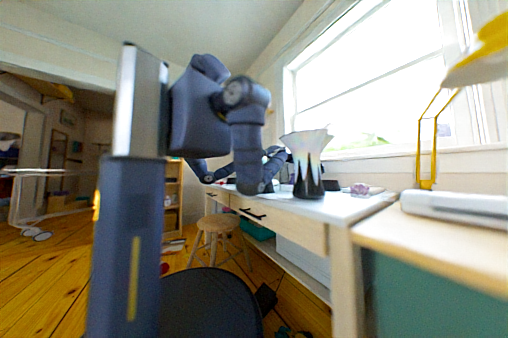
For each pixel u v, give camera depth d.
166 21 1.238
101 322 0.237
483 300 0.138
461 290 0.148
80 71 1.254
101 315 0.238
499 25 0.228
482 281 0.133
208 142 0.365
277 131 1.266
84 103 2.692
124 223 0.261
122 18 1.213
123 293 0.254
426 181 0.501
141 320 0.272
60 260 0.990
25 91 1.642
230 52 1.560
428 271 0.167
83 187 2.815
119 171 0.260
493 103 0.433
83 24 1.261
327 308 0.634
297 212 0.341
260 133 0.356
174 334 0.373
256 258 1.005
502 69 0.270
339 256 0.282
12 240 1.287
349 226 0.272
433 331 0.162
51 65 1.150
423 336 0.168
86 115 2.911
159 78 0.335
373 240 0.203
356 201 0.395
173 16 1.199
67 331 0.546
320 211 0.296
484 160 0.442
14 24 1.071
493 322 0.134
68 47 1.216
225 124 0.394
